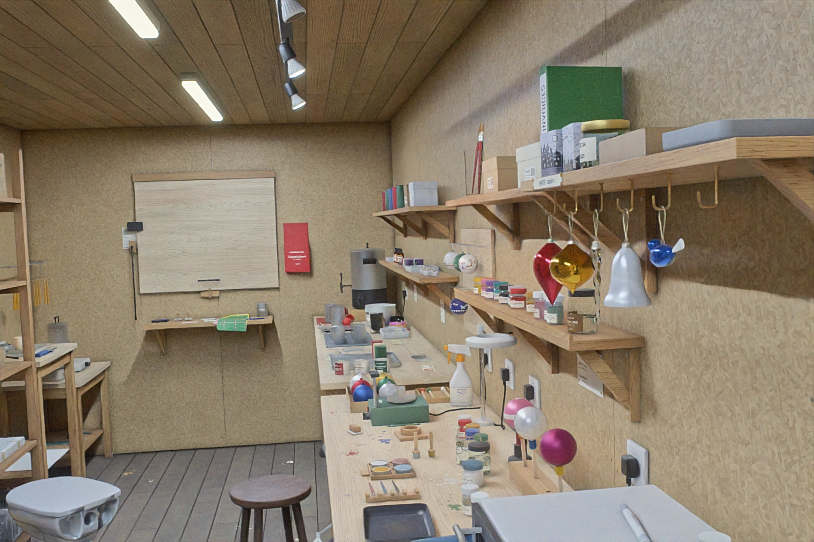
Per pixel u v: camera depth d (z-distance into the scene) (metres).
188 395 5.449
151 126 5.299
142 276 5.334
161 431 5.439
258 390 5.509
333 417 2.750
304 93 4.224
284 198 5.457
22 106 4.267
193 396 5.454
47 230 5.267
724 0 1.155
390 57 3.387
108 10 2.498
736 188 1.149
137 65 3.344
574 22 1.788
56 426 5.347
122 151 5.300
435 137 3.710
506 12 2.362
